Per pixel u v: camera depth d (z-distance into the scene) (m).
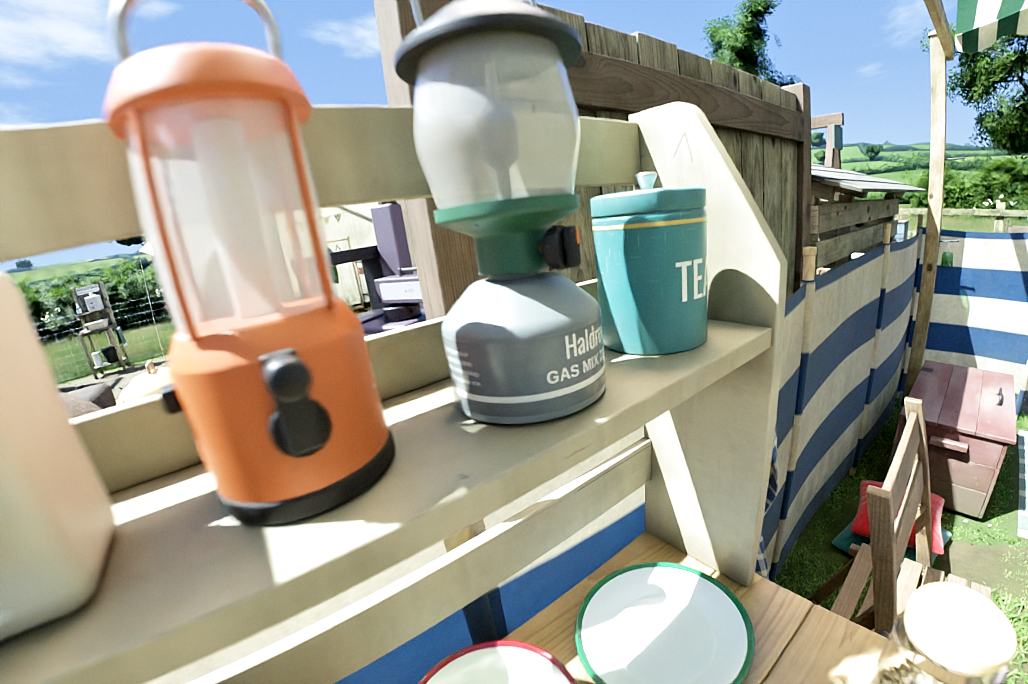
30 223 0.168
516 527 0.427
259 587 0.144
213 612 0.133
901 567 0.877
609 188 0.689
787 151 1.098
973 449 1.370
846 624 0.406
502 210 0.219
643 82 0.663
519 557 0.438
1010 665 0.874
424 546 0.186
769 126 0.964
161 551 0.164
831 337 1.262
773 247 0.364
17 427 0.115
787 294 1.247
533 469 0.219
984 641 0.229
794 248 1.227
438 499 0.192
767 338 0.378
